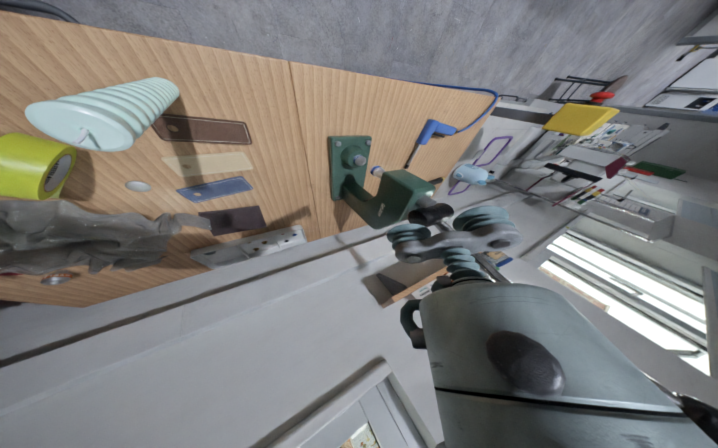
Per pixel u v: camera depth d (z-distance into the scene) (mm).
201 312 440
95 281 363
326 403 362
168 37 580
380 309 535
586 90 2269
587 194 981
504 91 1556
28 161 158
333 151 354
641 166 2446
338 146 343
